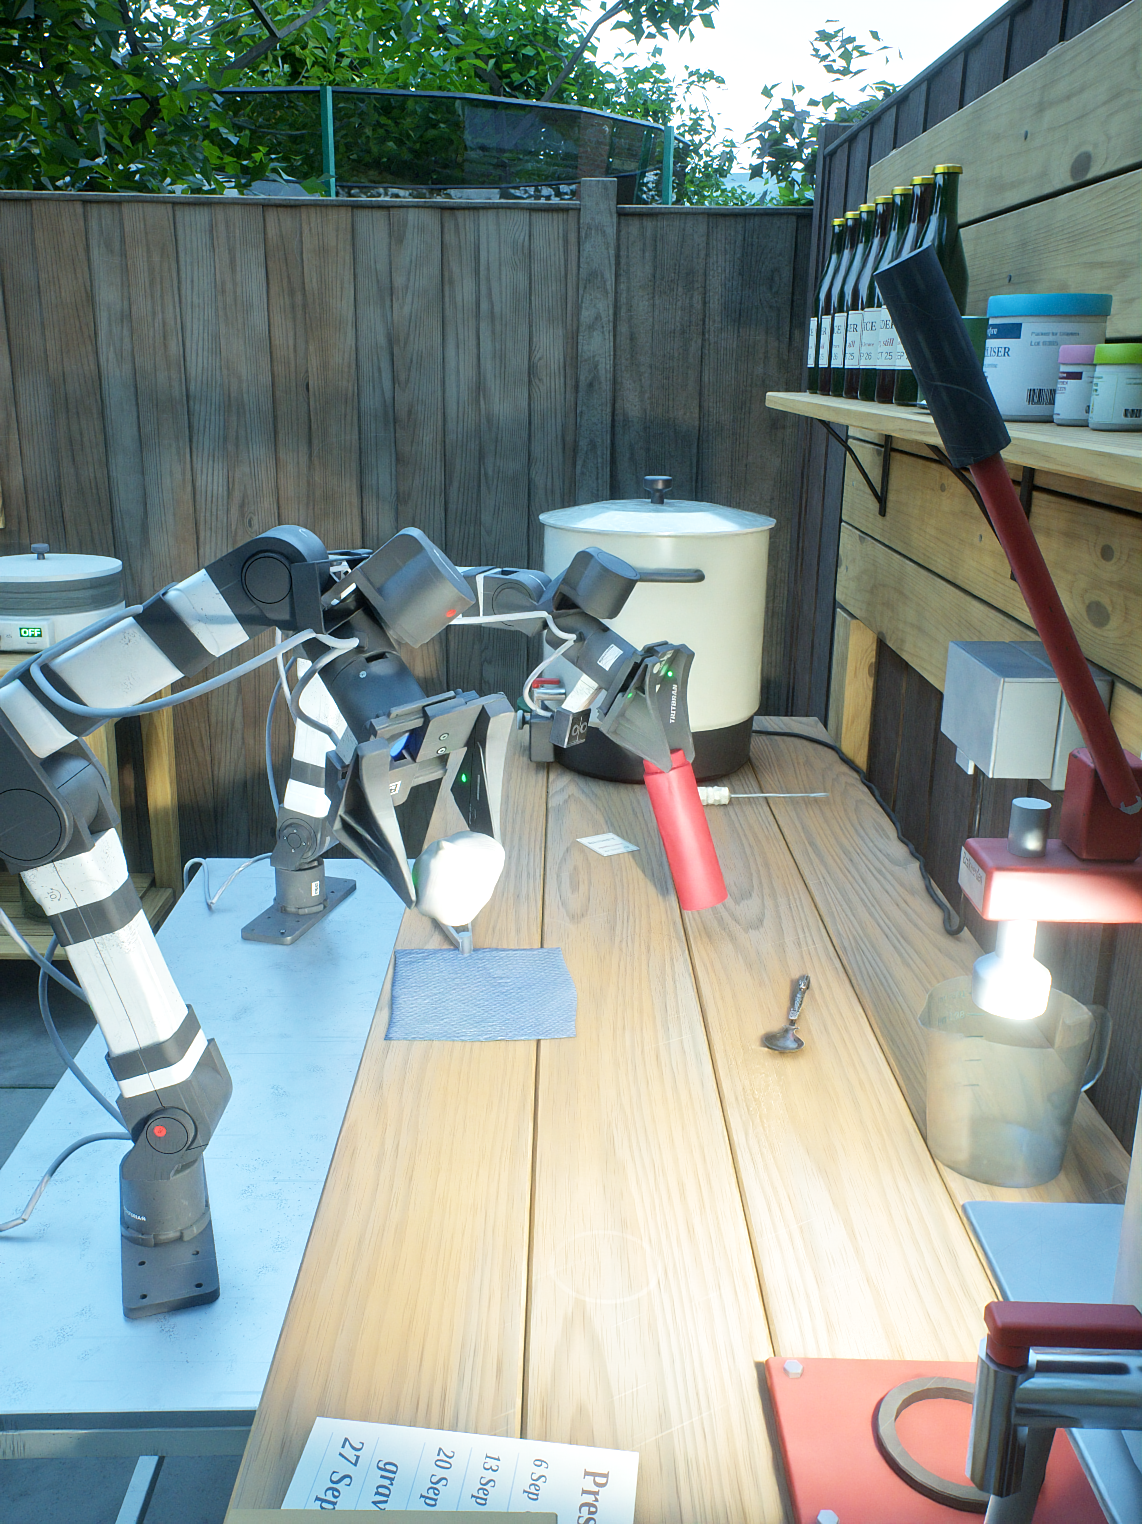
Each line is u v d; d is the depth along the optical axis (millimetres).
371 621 943
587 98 18545
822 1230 982
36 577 2790
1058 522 1366
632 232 3039
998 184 1580
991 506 593
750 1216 997
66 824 950
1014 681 1223
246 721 3371
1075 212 1341
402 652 3316
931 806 2014
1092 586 1277
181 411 3155
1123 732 1202
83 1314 1004
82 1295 1023
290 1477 764
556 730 1500
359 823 903
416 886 900
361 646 912
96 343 3119
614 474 3193
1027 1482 502
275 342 3114
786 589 3269
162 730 3199
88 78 3746
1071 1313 367
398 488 3201
